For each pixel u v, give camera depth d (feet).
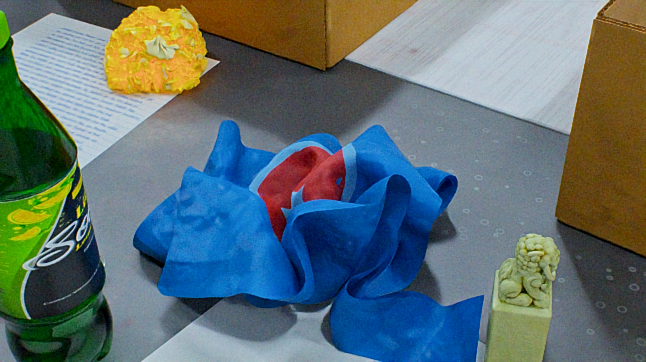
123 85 2.553
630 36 1.749
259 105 2.529
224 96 2.569
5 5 3.052
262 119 2.471
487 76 2.640
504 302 1.670
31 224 1.454
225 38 2.839
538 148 2.345
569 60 2.709
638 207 1.940
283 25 2.659
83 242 1.559
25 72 2.689
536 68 2.673
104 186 2.238
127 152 2.354
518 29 2.870
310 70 2.680
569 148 1.973
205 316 1.876
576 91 2.567
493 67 2.681
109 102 2.549
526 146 2.353
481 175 2.255
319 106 2.521
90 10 3.014
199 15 2.844
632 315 1.864
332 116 2.479
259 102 2.541
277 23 2.668
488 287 1.936
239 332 1.839
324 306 1.895
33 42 2.838
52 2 3.066
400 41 2.816
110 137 2.409
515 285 1.645
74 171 1.492
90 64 2.723
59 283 1.547
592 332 1.828
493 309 1.665
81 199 1.531
